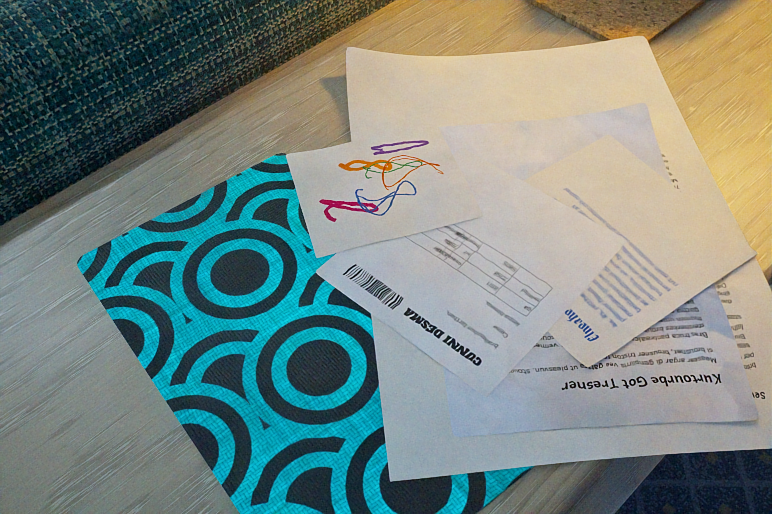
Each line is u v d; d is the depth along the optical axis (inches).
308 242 16.78
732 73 20.21
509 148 18.47
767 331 15.32
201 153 18.70
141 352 15.10
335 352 15.01
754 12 21.92
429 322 15.33
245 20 20.25
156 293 16.00
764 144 18.50
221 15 19.77
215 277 16.23
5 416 14.35
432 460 13.55
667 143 18.55
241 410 14.26
